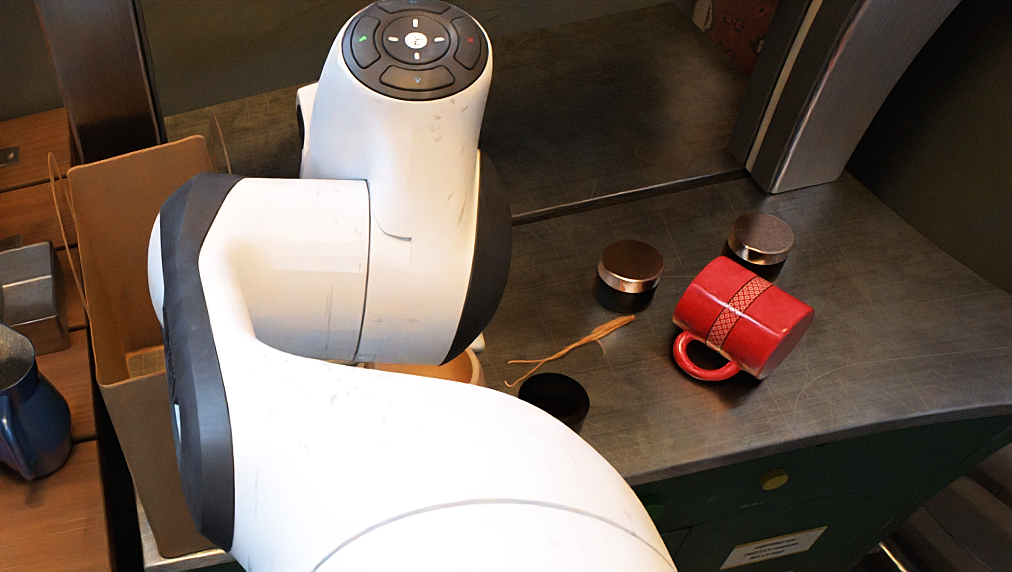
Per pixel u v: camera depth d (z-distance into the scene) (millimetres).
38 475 893
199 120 1234
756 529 925
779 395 786
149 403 630
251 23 1265
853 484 871
